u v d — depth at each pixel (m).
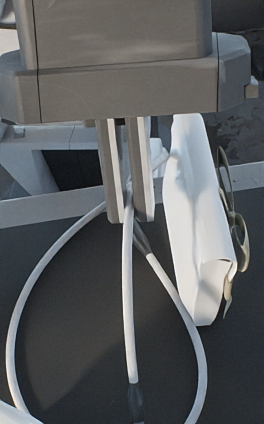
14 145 0.906
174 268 0.450
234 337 0.417
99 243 0.468
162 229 0.471
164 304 0.434
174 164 0.430
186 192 0.405
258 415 0.386
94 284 0.448
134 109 0.328
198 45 0.317
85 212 0.491
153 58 0.320
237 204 0.479
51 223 0.481
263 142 1.649
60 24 0.316
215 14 1.858
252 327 0.420
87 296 0.443
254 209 0.475
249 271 0.445
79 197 0.500
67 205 0.496
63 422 0.392
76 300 0.441
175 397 0.396
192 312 0.411
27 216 0.493
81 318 0.433
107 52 0.320
